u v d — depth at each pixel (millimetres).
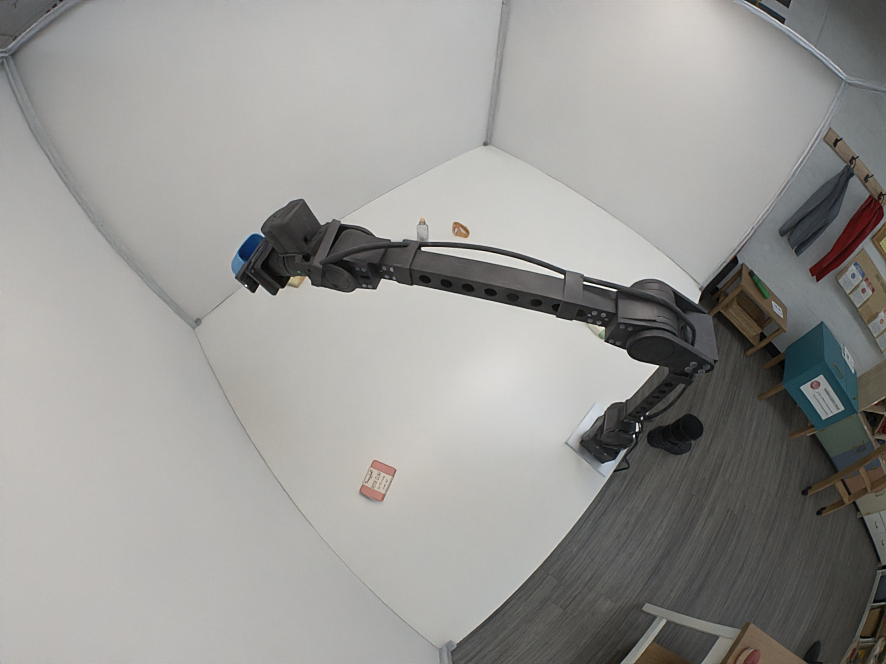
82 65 198
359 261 378
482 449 753
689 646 825
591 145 1063
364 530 648
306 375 836
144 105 390
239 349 867
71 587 65
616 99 850
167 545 210
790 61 277
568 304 341
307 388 818
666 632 921
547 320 938
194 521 289
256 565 331
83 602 65
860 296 836
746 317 1663
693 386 1668
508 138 1338
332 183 995
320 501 676
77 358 239
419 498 692
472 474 723
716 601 949
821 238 1011
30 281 175
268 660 181
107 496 174
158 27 281
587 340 907
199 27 353
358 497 687
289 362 853
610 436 596
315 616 329
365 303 954
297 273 452
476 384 837
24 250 169
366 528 651
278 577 350
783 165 512
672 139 794
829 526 925
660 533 1244
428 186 1241
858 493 671
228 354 857
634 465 1448
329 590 436
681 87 640
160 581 160
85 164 350
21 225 164
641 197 1046
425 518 669
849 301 951
